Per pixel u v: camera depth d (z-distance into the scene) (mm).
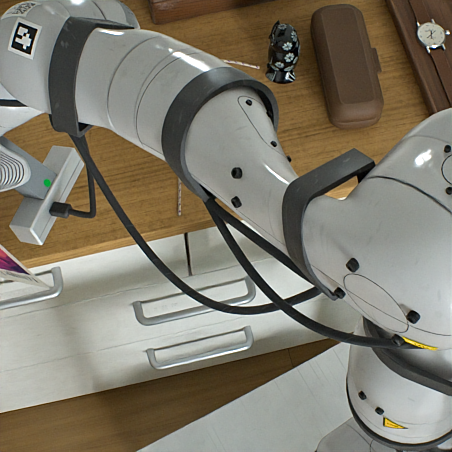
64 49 633
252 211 540
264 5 1321
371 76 1217
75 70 631
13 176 826
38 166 879
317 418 1177
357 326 666
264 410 1182
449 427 687
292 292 1560
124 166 1229
